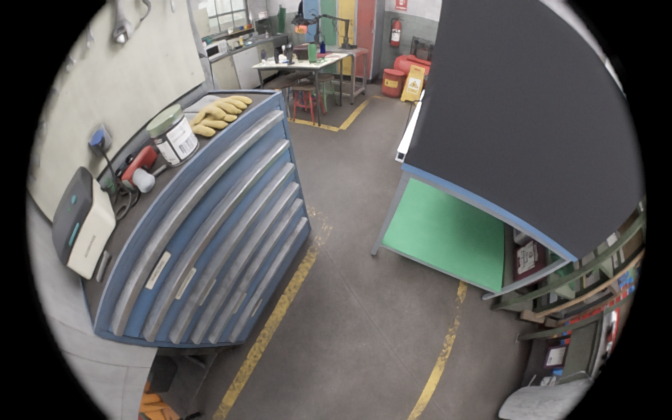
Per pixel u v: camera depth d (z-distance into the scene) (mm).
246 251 632
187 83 485
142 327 251
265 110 489
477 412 511
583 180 201
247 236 642
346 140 1942
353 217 1425
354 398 739
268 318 1021
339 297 1107
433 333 944
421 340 928
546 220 374
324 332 985
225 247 518
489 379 661
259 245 738
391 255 1256
